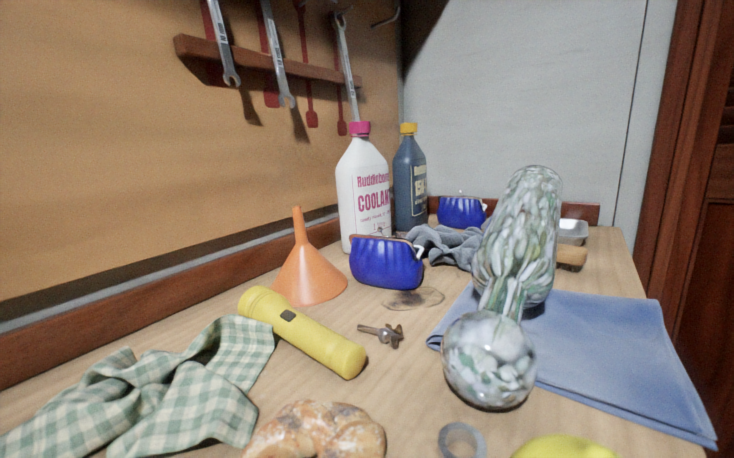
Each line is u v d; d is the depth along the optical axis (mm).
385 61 759
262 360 301
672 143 594
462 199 687
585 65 643
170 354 270
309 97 564
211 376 241
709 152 630
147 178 365
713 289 688
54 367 313
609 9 601
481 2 716
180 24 378
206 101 412
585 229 562
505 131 759
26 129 282
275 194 522
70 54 301
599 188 684
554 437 132
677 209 614
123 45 334
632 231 671
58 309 322
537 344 294
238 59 421
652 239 648
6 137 272
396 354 300
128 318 359
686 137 581
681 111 577
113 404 219
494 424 221
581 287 406
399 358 294
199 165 413
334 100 620
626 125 631
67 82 301
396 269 414
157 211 377
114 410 218
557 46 660
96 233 330
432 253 489
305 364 294
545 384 251
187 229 408
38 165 290
